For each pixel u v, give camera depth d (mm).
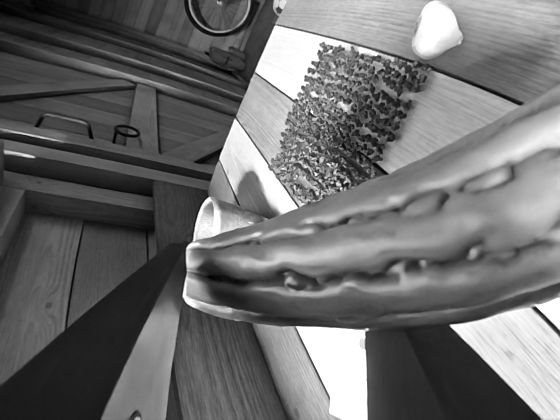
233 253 85
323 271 60
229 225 353
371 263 53
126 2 2517
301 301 66
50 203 471
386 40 285
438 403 51
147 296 71
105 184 620
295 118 387
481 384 55
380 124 279
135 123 937
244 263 79
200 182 747
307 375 306
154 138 905
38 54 1092
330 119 326
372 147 284
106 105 1013
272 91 485
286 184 402
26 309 331
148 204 575
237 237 90
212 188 654
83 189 515
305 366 311
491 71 191
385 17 290
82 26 2316
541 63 160
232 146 594
